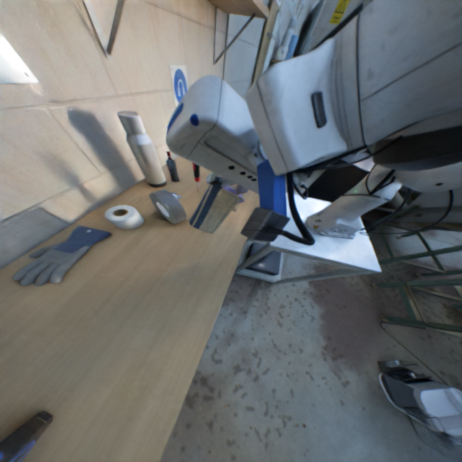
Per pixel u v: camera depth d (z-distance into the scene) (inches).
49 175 14.46
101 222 18.62
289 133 3.07
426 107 3.01
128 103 18.24
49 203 15.45
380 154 6.16
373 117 3.24
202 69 27.68
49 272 13.40
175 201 15.56
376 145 6.25
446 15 2.14
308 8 88.55
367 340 42.16
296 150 3.28
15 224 13.80
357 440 30.29
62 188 15.91
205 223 13.84
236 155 6.01
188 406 30.75
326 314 45.50
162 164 29.30
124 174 22.27
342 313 46.21
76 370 10.25
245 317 42.54
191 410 30.45
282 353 38.13
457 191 44.67
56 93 12.53
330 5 148.66
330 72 3.04
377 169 14.93
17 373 9.87
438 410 30.82
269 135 3.23
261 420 30.61
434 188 11.04
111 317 12.41
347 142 3.95
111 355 10.93
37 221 15.20
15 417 8.77
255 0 19.71
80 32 12.25
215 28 25.84
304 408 32.35
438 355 41.67
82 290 13.47
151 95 20.57
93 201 19.71
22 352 10.53
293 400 32.95
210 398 31.80
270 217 4.93
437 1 2.13
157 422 9.21
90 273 14.51
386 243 58.13
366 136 3.71
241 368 35.43
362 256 20.44
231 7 22.99
